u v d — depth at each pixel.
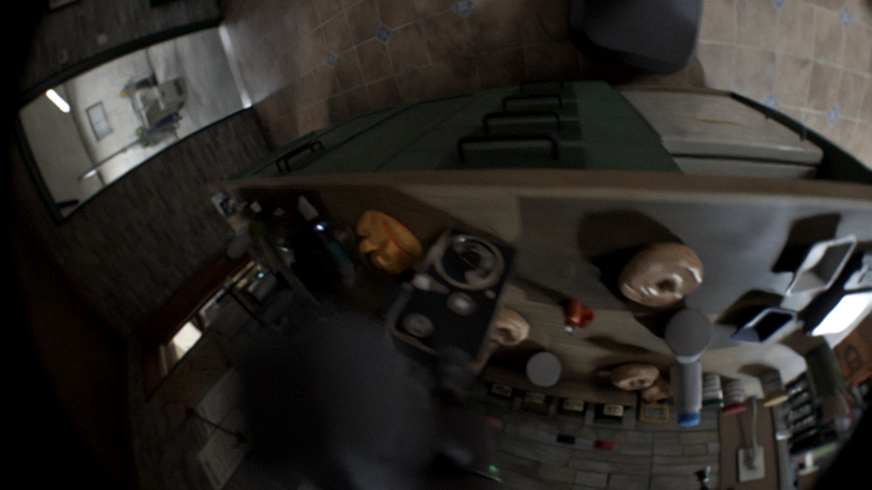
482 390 0.598
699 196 0.165
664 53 0.514
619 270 0.244
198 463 0.309
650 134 0.301
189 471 0.267
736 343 0.215
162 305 1.104
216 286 1.540
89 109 1.977
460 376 0.123
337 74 1.324
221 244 1.691
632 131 0.322
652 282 0.198
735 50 0.513
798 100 0.422
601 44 0.587
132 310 0.858
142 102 2.148
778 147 0.244
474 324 0.206
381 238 0.324
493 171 0.277
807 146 0.207
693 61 0.630
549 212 0.242
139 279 0.964
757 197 0.134
